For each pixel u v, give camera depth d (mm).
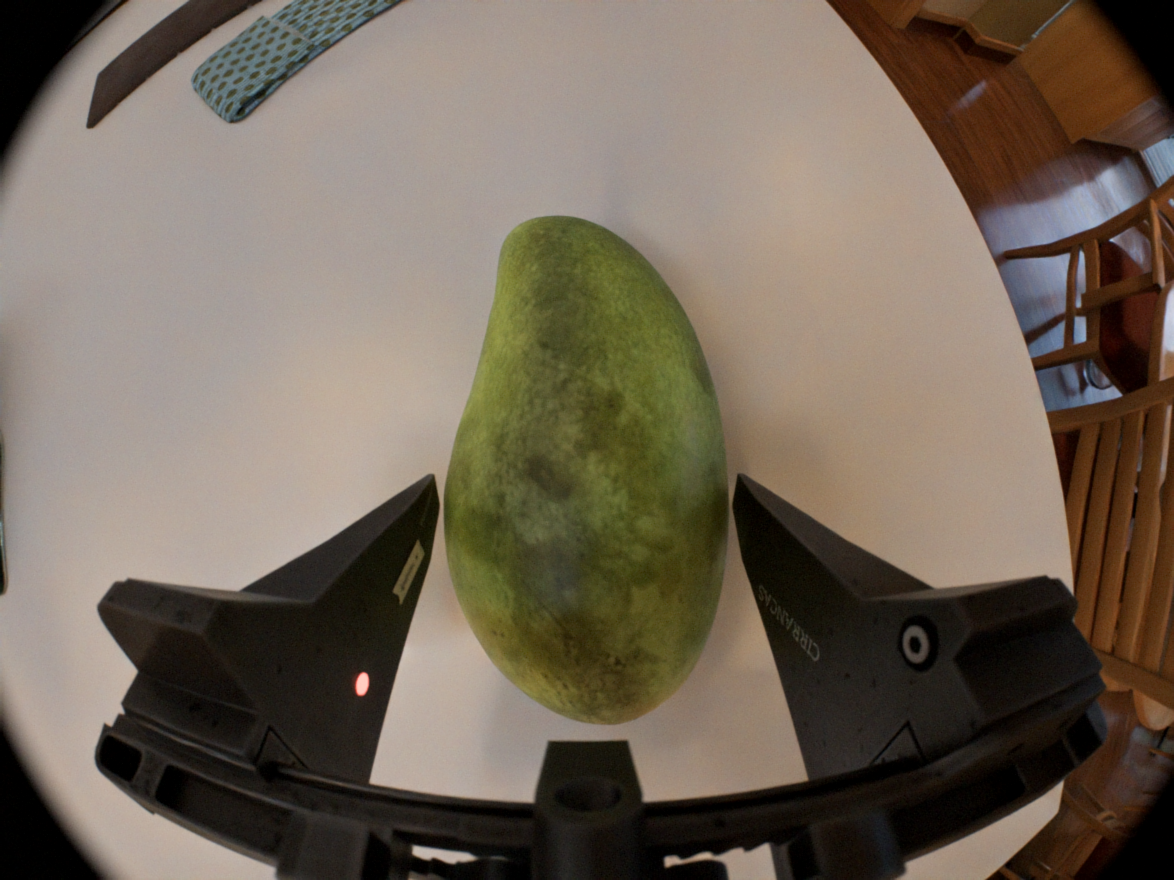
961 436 180
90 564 143
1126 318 730
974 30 1184
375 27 170
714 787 162
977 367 183
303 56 162
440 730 155
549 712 159
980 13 1104
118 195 153
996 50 1258
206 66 150
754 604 168
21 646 129
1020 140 1307
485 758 156
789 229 178
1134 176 1470
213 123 160
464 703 157
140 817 132
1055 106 1340
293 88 165
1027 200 1274
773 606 103
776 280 176
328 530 157
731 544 168
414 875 54
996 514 180
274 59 156
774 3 190
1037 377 1212
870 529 173
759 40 186
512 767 157
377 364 162
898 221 184
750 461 171
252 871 139
